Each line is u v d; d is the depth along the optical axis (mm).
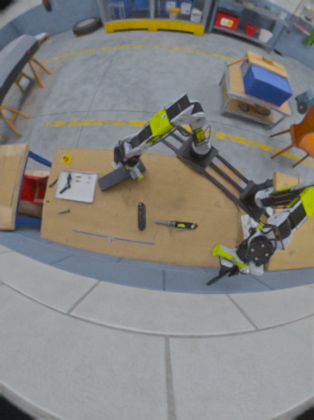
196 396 107
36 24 1440
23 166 766
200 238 820
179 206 834
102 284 446
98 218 819
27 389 52
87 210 822
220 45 1943
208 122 1742
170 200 836
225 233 825
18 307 201
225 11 1553
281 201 560
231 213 836
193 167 829
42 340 153
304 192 360
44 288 317
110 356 173
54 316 229
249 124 1759
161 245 813
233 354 191
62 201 823
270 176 1696
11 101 1767
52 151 1672
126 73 1807
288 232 334
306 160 1742
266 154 1723
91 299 342
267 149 1731
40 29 1652
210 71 1843
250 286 535
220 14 1485
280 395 71
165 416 74
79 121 1716
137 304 368
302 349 150
